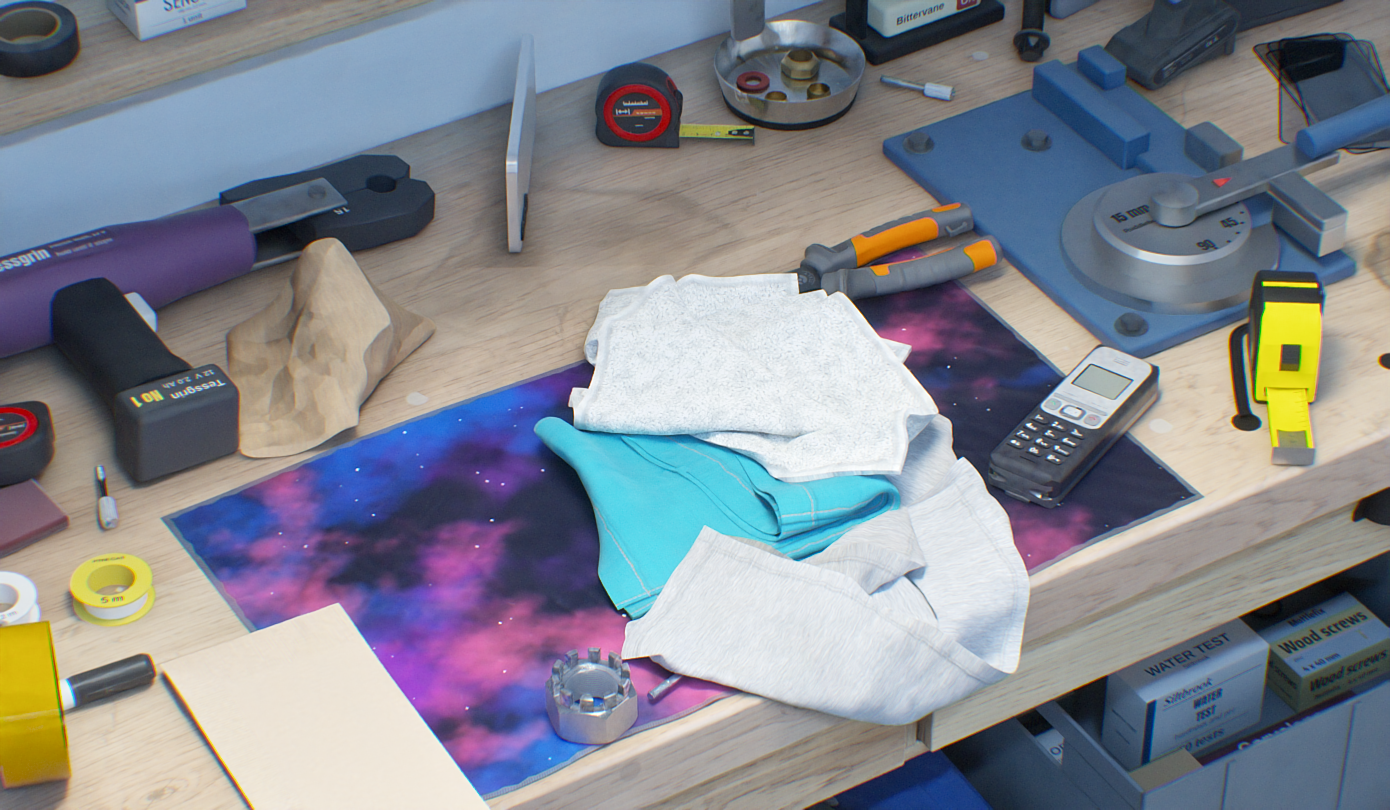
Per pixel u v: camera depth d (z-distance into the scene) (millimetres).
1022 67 2456
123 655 1966
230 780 1885
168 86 2261
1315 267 2241
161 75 2128
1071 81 2371
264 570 2023
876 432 2043
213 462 2104
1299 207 2230
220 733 1905
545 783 1883
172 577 2020
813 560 2007
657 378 2120
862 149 2373
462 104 2404
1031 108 2392
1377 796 2641
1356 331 2206
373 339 2139
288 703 1924
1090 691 2794
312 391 2127
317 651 1957
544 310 2227
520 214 2260
